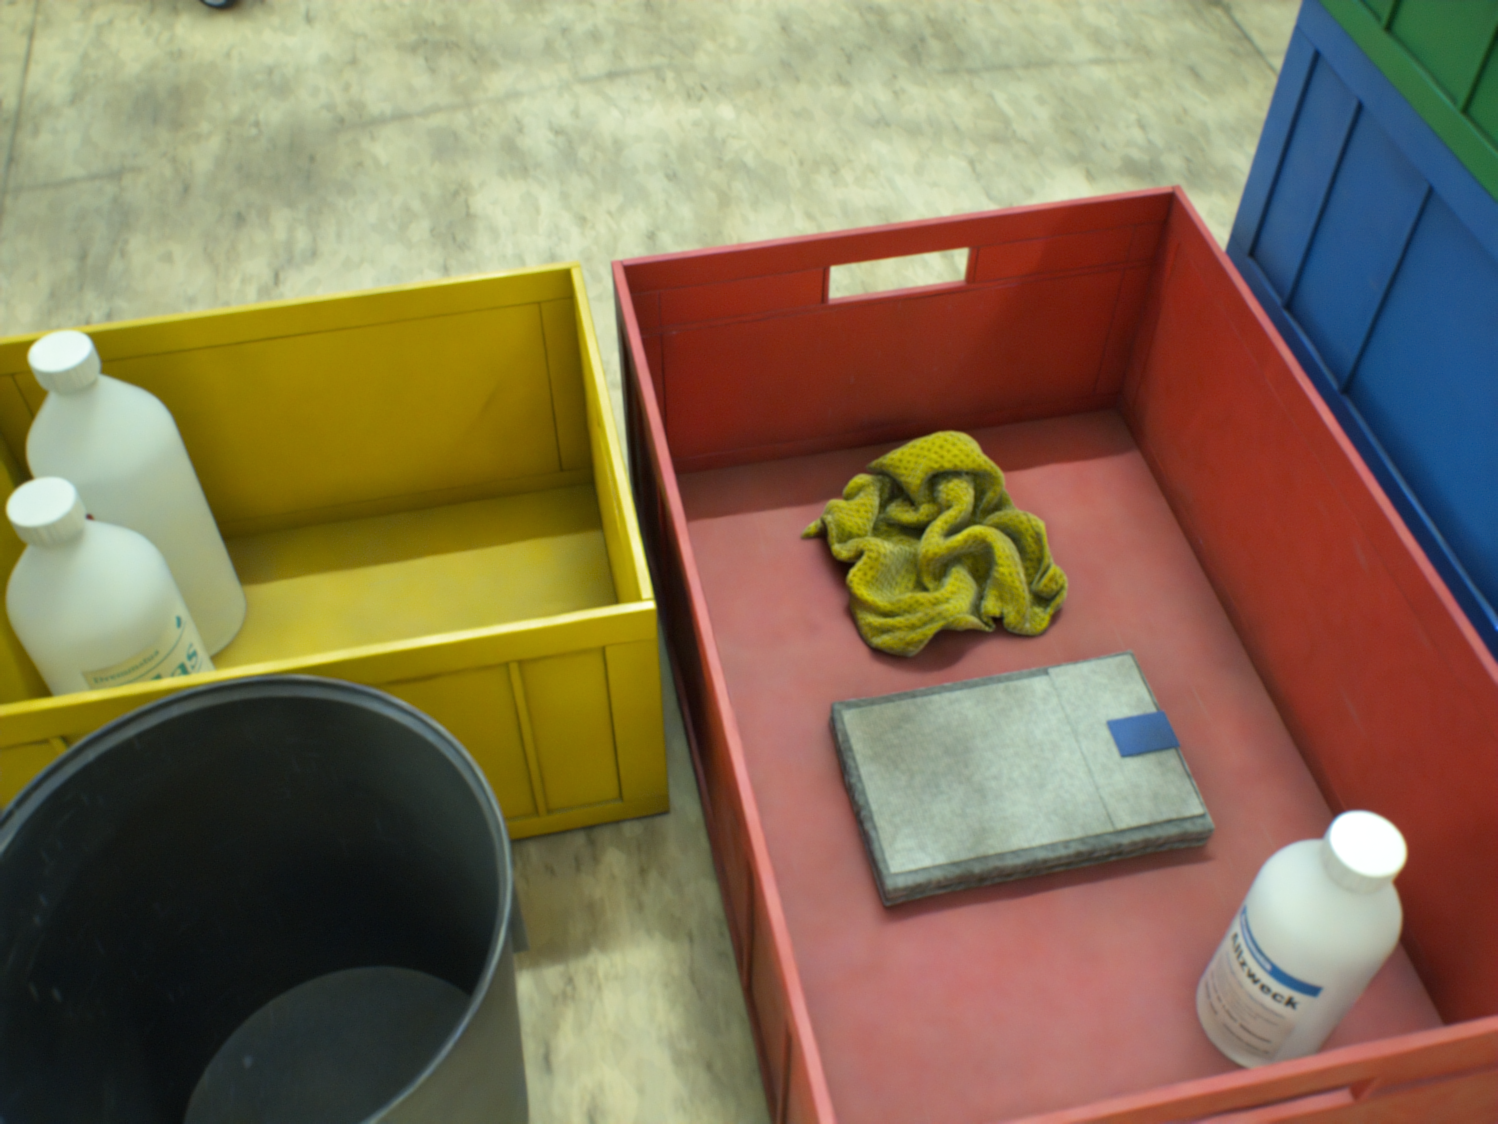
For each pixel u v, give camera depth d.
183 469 0.938
